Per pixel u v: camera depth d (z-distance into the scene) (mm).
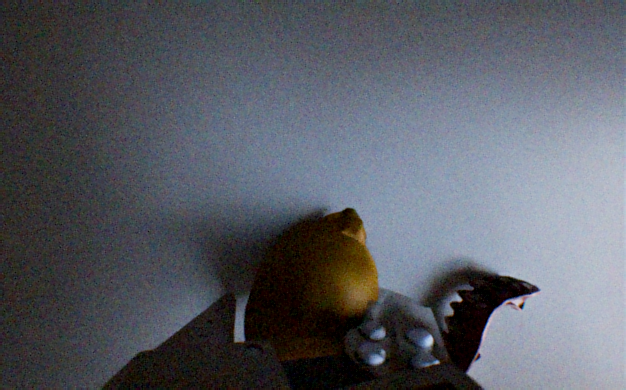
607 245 190
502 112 170
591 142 187
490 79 168
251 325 102
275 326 96
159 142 126
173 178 128
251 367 58
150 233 126
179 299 128
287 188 140
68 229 118
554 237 179
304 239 109
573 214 183
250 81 135
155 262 126
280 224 139
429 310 81
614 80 191
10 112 114
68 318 118
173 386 51
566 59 181
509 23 171
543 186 177
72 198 119
